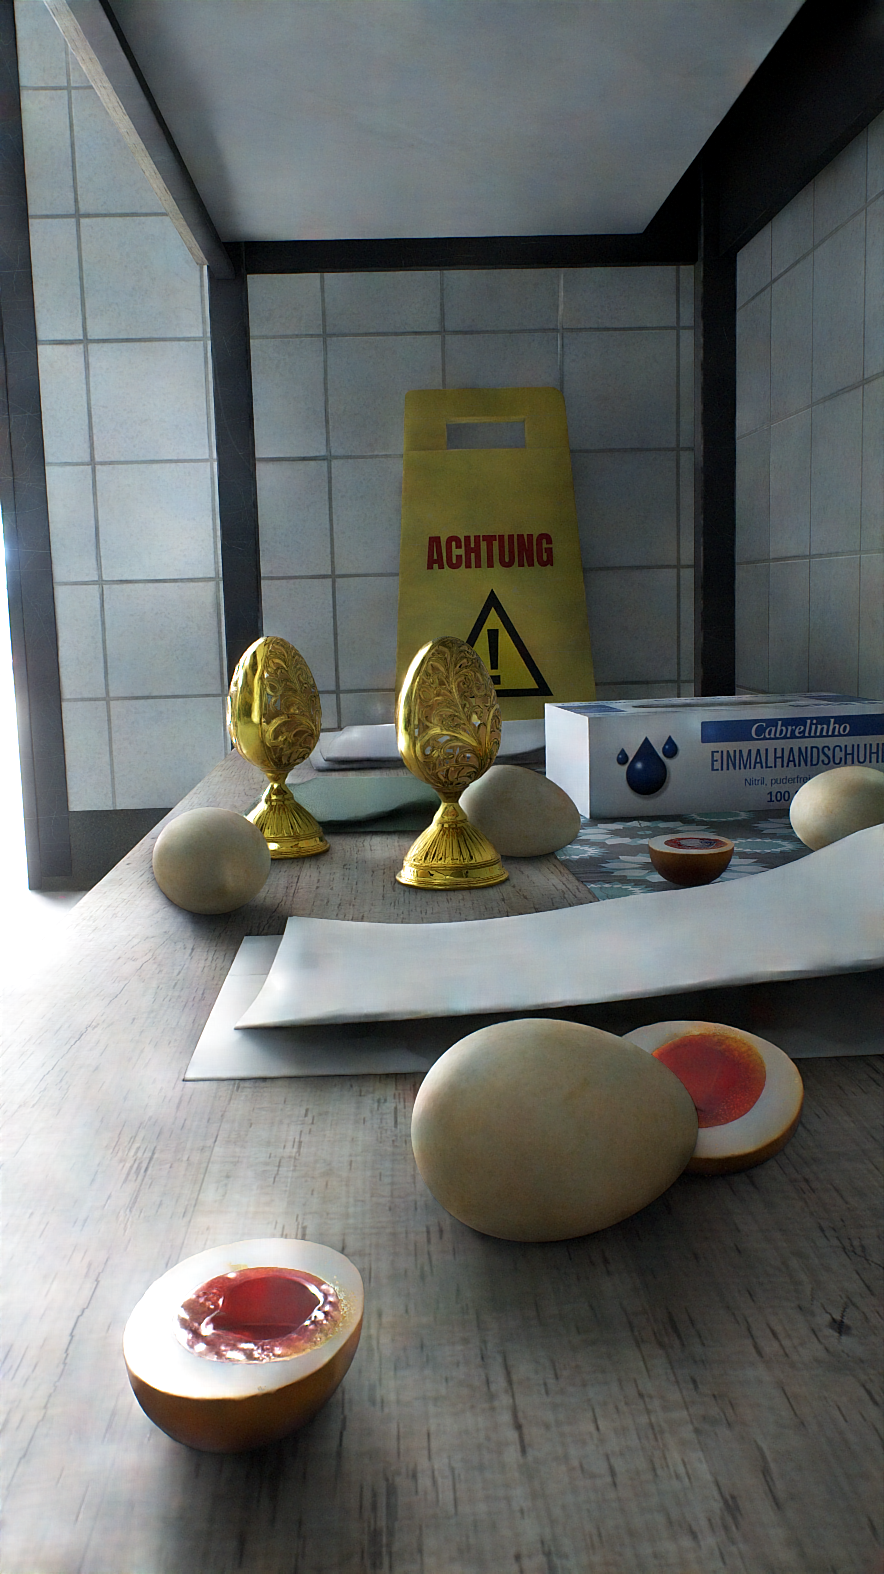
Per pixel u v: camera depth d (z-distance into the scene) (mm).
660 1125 317
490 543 1710
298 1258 272
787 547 1464
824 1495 230
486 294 1724
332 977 508
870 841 588
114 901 702
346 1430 251
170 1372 233
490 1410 256
